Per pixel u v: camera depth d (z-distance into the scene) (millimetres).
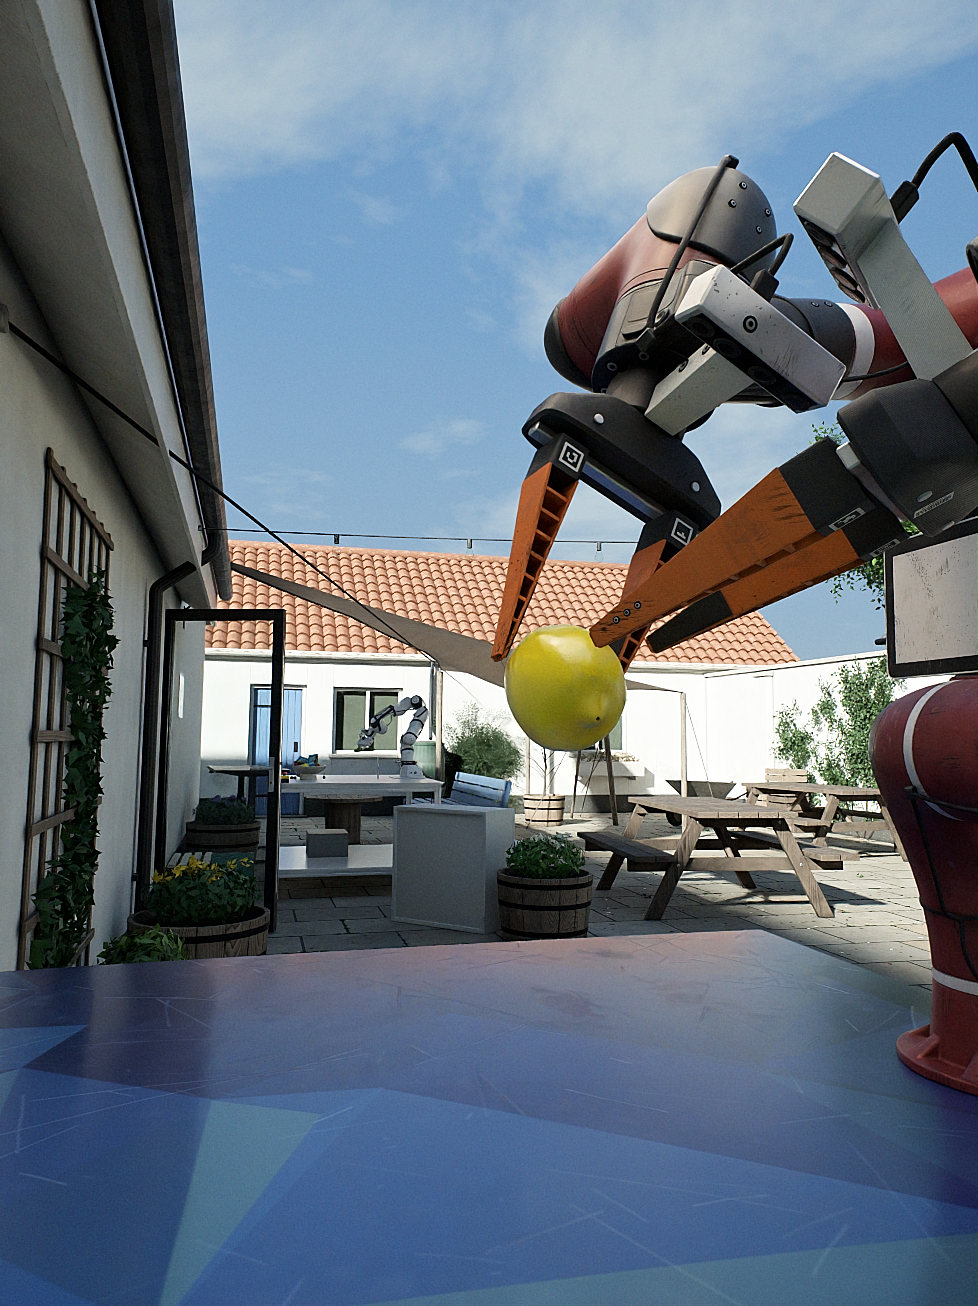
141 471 3465
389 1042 990
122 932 4425
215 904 4530
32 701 2399
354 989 1193
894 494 350
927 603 1033
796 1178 699
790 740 13314
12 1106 824
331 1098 838
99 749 3439
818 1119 806
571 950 1419
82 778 2907
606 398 530
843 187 375
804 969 1324
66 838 2753
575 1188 678
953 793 839
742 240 575
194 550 4375
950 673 995
